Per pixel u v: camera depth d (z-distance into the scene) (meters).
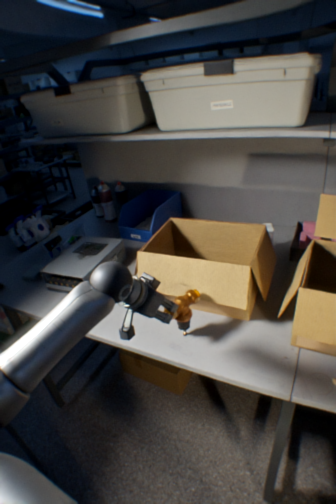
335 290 0.949
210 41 5.207
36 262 1.399
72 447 1.599
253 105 0.900
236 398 1.755
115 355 2.149
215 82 0.899
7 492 0.293
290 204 1.352
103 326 0.978
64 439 1.643
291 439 1.495
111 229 1.614
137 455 1.532
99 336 0.942
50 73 1.424
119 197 1.682
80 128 1.221
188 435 1.599
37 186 5.162
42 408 1.833
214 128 0.999
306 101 0.841
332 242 0.878
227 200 1.479
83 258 1.184
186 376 1.843
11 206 4.657
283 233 1.355
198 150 1.415
